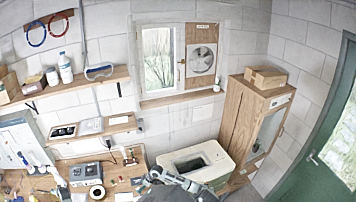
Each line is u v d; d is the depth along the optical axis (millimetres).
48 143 746
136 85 1018
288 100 1083
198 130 1440
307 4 750
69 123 938
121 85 978
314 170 907
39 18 555
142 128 1142
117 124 959
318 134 896
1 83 460
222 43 1189
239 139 1258
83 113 957
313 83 909
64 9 619
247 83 1122
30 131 726
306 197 942
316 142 913
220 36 1153
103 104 988
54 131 813
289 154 1209
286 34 1053
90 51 803
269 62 1324
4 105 496
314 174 900
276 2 1026
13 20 467
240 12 1025
